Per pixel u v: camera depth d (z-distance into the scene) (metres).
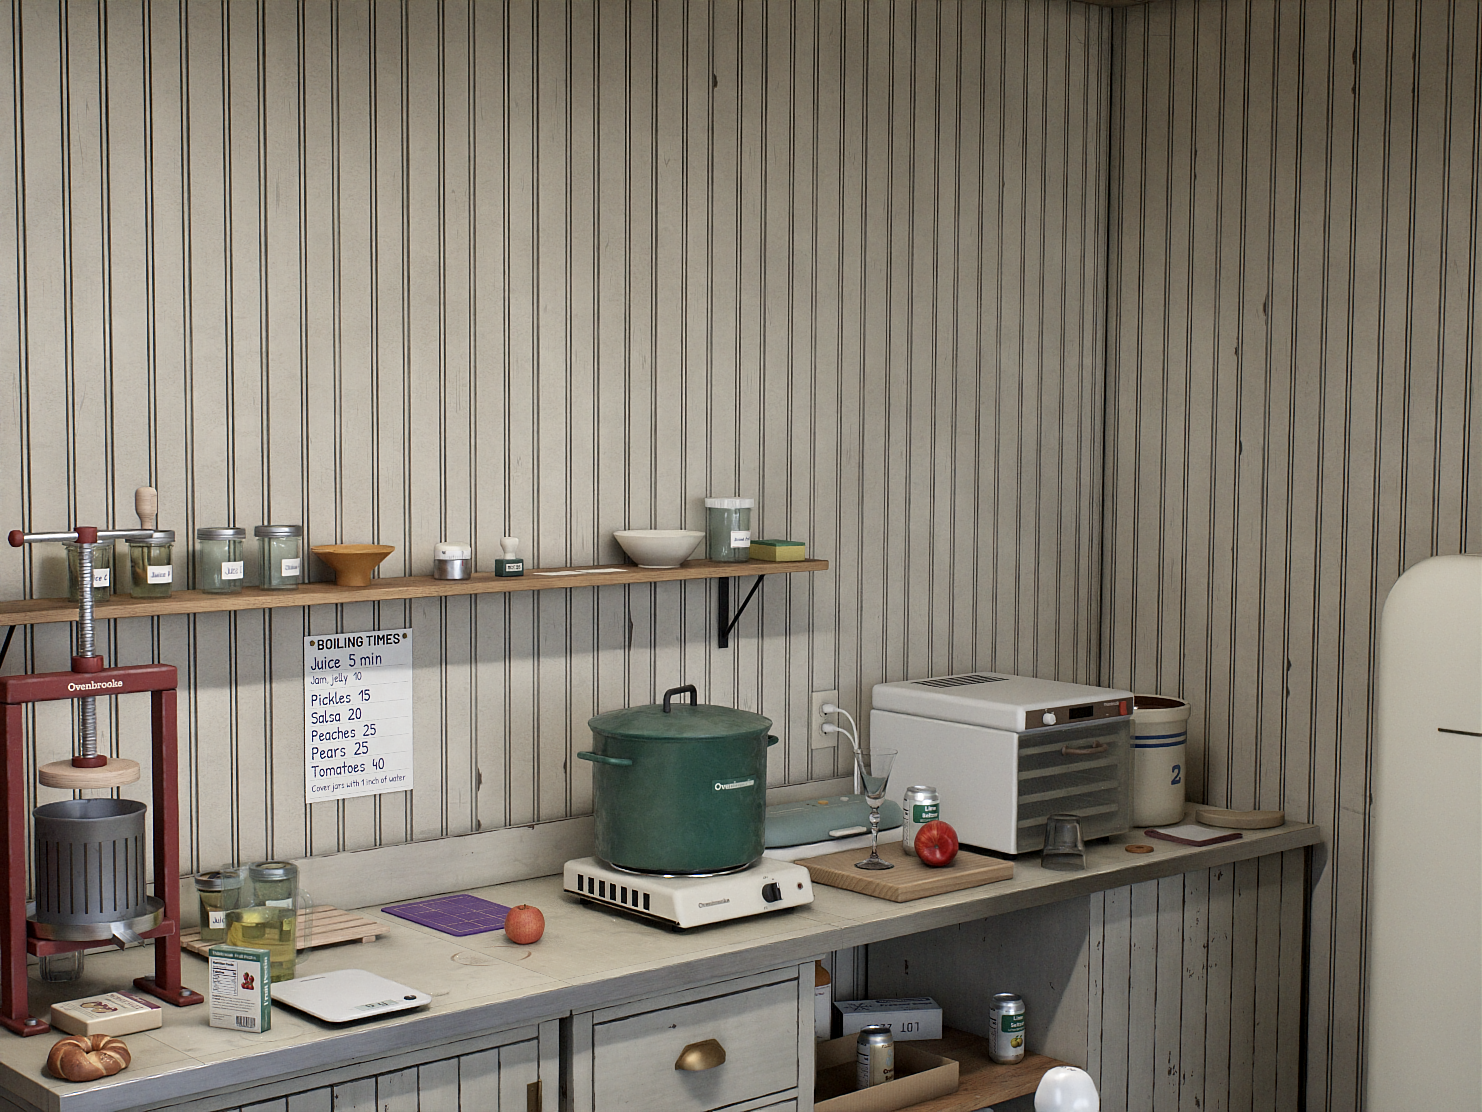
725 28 4.194
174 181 3.479
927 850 3.957
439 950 3.493
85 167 3.381
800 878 3.761
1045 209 4.819
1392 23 4.399
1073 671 4.981
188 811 3.564
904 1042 4.308
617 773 3.689
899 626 4.605
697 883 3.644
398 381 3.771
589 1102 3.377
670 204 4.134
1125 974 4.210
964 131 4.637
